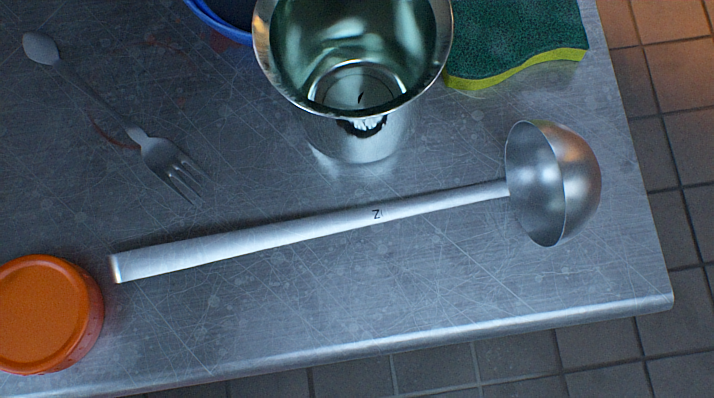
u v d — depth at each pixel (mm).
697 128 1413
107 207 507
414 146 514
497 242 495
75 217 506
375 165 511
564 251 492
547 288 486
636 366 1300
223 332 483
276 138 518
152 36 541
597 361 1303
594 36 533
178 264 475
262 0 401
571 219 426
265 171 511
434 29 403
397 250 495
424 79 390
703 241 1355
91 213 506
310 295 488
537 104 520
